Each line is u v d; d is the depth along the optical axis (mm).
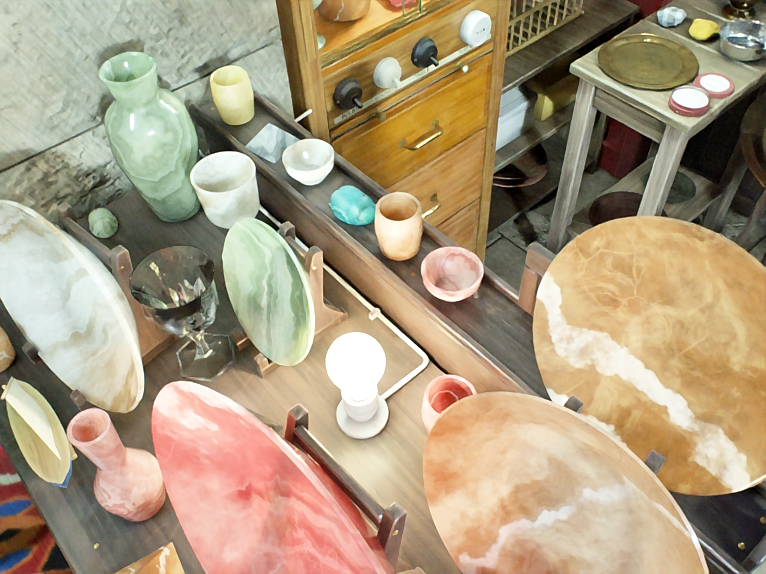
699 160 2238
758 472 580
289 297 832
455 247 819
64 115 986
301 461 501
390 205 846
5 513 872
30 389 818
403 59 1426
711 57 1629
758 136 1546
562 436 588
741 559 620
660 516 529
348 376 704
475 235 2063
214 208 863
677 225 575
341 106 1367
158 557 701
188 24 1029
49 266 855
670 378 637
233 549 679
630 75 1594
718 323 593
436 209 1759
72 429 639
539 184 2358
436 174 1737
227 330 901
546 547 651
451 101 1606
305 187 947
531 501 643
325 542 593
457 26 1478
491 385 789
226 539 682
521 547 661
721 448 612
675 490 638
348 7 1360
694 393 624
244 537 676
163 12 993
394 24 1370
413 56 1431
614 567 604
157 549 726
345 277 955
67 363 853
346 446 791
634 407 672
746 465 590
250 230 809
